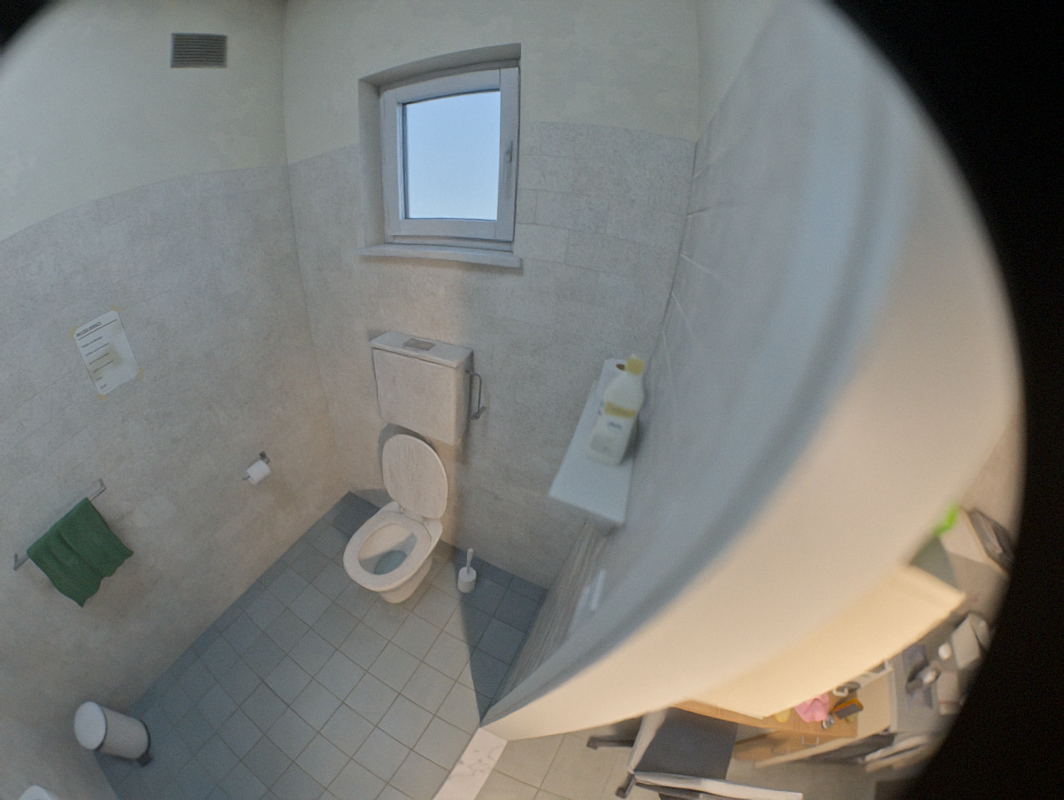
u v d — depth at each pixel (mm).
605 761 960
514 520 1549
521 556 1681
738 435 174
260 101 786
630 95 455
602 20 336
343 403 1770
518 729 780
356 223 1090
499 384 1180
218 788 779
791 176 107
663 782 489
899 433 58
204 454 1255
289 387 1585
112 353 777
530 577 1749
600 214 695
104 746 572
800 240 102
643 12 267
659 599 230
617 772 904
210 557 1402
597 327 879
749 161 179
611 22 330
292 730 1100
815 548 110
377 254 1089
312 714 1178
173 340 980
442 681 1349
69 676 652
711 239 347
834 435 86
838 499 93
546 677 491
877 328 54
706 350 325
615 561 474
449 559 1908
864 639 124
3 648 373
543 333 984
